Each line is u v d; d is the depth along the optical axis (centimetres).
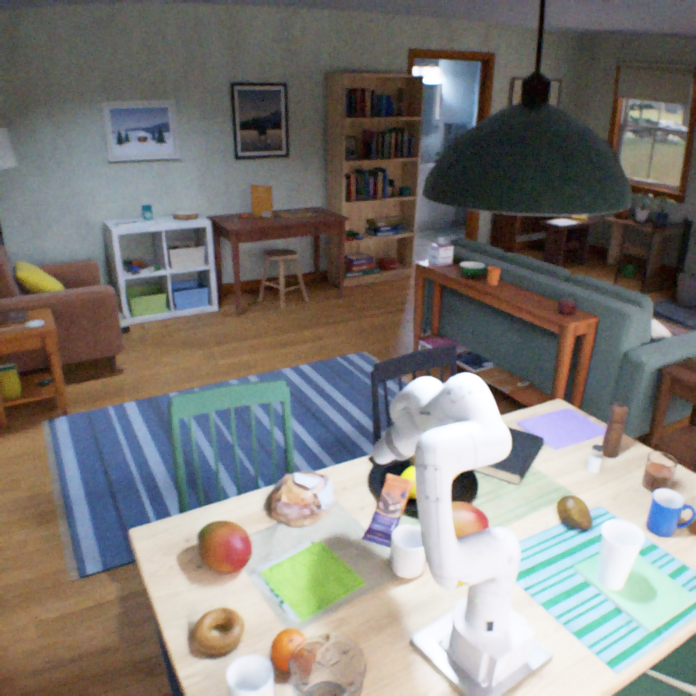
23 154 446.0
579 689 108.7
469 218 678.8
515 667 111.7
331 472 173.1
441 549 99.5
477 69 819.7
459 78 811.4
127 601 224.7
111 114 464.4
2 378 333.6
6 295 366.3
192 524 152.5
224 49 488.4
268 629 123.0
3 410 334.0
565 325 296.2
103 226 492.4
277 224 496.8
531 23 579.9
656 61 586.1
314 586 133.1
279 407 360.9
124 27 447.4
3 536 255.1
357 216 596.3
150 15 452.9
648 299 299.1
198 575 136.6
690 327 487.9
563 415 202.6
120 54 453.4
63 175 465.0
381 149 558.1
